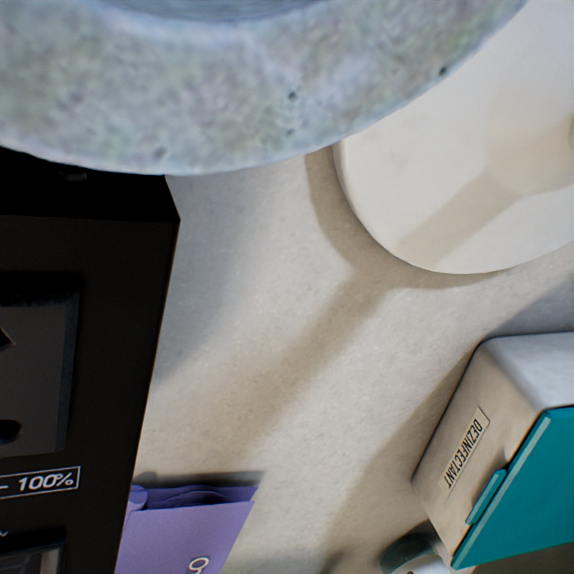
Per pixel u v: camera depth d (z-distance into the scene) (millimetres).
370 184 187
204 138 73
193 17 67
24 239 103
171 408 231
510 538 289
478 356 268
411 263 217
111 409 133
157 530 258
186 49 66
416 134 178
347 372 254
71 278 111
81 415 131
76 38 62
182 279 197
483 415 266
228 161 76
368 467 303
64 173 112
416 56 76
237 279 205
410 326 249
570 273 263
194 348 217
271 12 68
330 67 73
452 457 287
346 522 328
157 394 225
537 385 247
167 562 275
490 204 200
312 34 70
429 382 277
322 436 275
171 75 67
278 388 245
